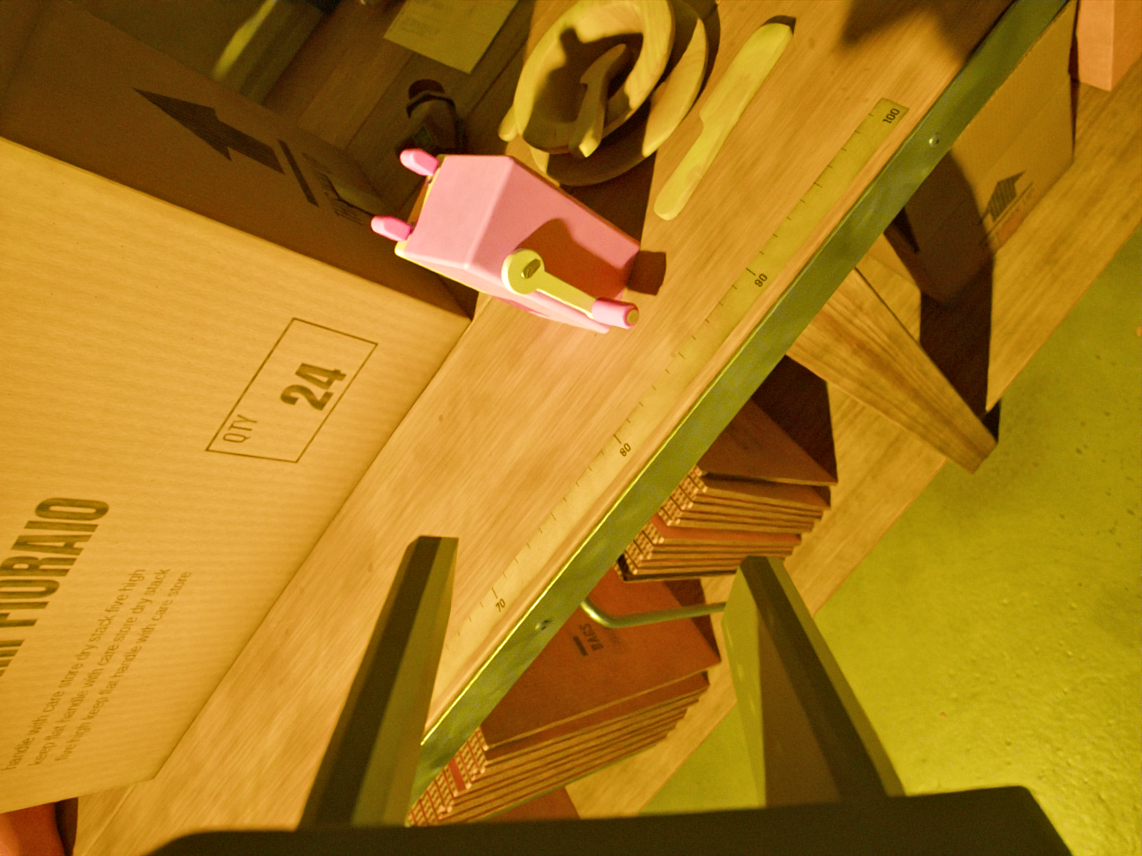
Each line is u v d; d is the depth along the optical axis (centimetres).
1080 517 89.6
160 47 67.3
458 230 25.1
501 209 24.8
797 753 9.2
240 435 31.1
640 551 63.7
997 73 27.9
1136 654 80.7
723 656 93.1
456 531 31.9
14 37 27.6
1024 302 88.4
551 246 27.2
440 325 35.7
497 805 65.8
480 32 49.7
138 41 40.9
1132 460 88.6
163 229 24.5
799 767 9.1
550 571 28.0
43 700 31.1
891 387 52.3
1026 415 98.1
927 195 66.5
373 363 34.1
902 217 102.5
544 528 28.9
